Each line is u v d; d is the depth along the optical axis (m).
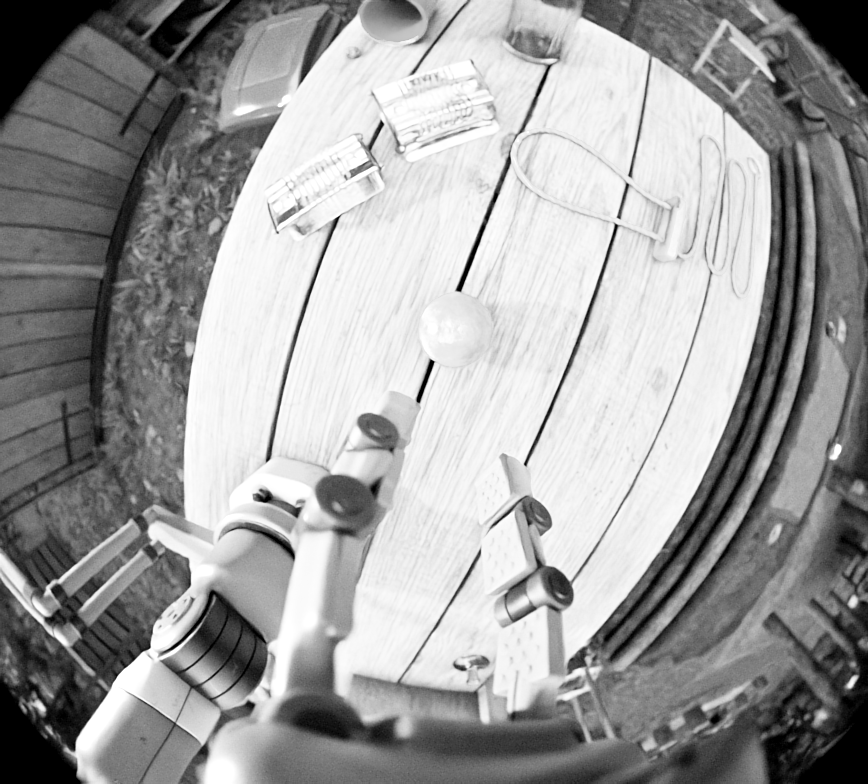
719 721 2.142
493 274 0.287
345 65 0.221
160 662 0.095
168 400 1.055
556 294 0.291
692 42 0.567
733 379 0.311
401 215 0.272
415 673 0.421
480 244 0.282
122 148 0.543
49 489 0.668
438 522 0.345
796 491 0.821
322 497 0.051
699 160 0.244
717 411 0.321
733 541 0.849
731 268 0.278
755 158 0.229
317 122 0.242
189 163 0.821
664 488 0.343
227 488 0.336
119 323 0.967
